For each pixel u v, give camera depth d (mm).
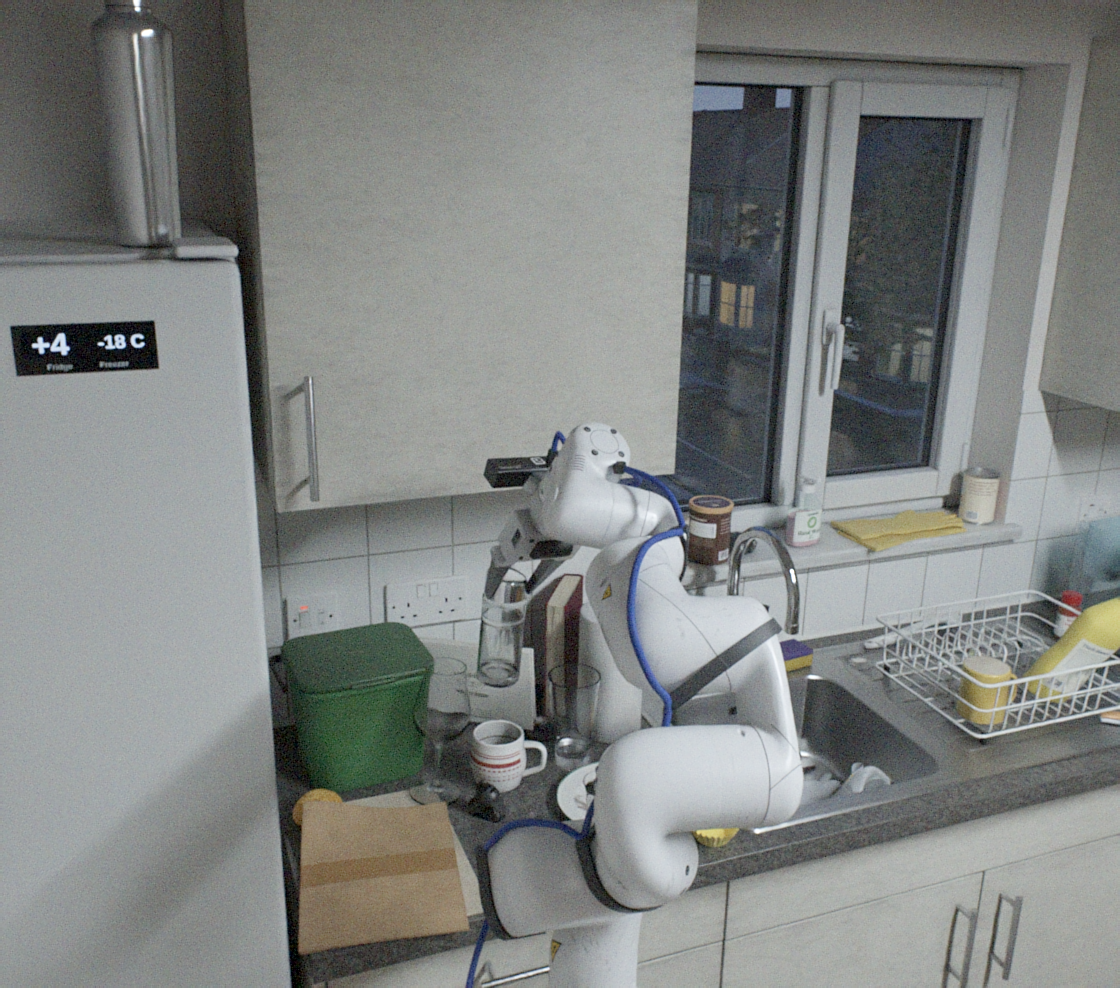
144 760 1201
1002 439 2360
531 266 1487
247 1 1269
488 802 1619
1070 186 2176
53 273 1030
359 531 1844
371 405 1463
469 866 1529
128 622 1151
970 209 2244
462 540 1919
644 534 1152
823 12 1881
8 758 1147
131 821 1217
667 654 900
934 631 2302
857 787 1861
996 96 2179
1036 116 2189
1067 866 1913
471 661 1872
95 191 1557
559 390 1556
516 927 1006
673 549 1066
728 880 1573
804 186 2107
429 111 1379
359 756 1691
